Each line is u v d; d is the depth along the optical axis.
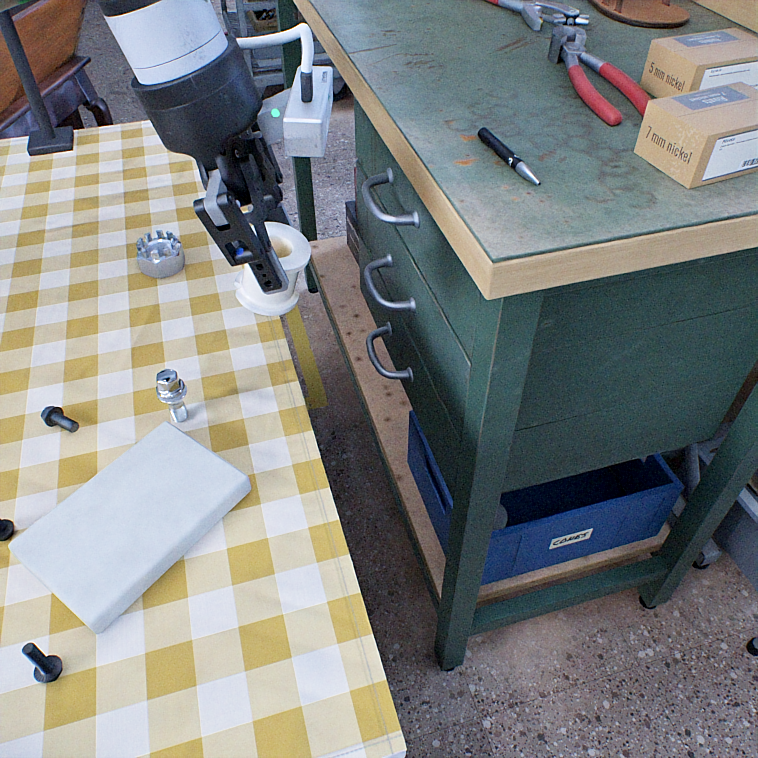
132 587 0.454
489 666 1.145
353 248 1.680
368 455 1.472
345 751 0.397
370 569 1.277
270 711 0.413
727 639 1.174
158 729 0.406
